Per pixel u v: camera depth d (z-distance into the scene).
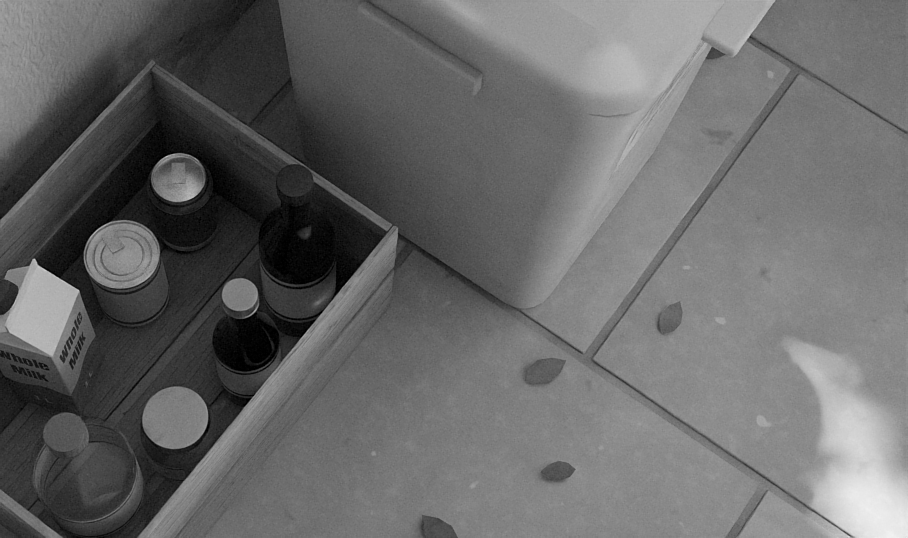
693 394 1.623
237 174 1.587
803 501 1.585
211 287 1.630
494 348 1.630
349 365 1.612
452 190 1.479
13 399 1.568
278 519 1.543
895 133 1.768
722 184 1.724
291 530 1.540
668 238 1.698
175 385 1.585
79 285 1.622
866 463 1.605
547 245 1.462
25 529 1.387
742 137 1.754
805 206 1.719
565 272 1.645
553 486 1.574
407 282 1.654
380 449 1.579
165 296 1.596
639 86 1.158
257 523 1.540
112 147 1.541
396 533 1.545
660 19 1.177
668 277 1.675
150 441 1.445
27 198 1.446
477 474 1.574
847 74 1.792
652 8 1.178
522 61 1.167
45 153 1.553
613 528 1.561
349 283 1.432
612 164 1.333
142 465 1.549
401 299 1.646
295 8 1.360
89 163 1.516
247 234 1.657
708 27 1.191
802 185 1.730
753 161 1.738
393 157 1.502
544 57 1.161
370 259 1.443
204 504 1.445
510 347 1.632
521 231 1.458
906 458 1.610
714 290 1.672
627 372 1.628
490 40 1.172
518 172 1.355
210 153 1.588
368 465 1.571
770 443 1.607
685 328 1.652
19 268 1.410
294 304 1.523
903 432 1.621
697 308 1.662
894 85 1.790
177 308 1.618
